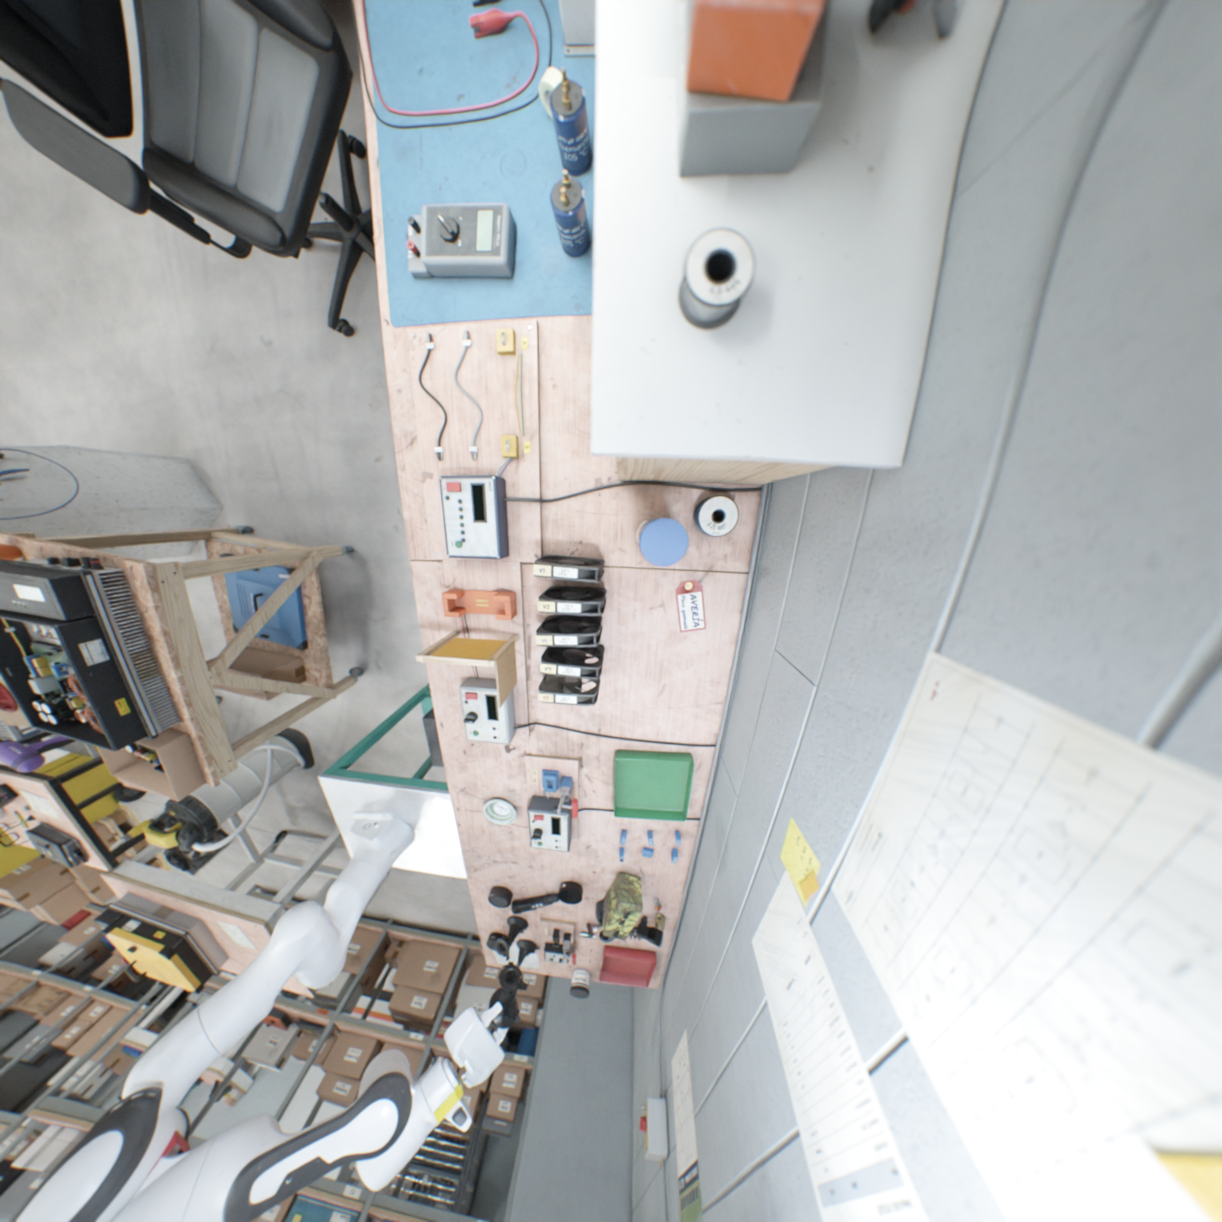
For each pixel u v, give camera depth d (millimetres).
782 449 279
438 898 2381
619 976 1112
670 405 278
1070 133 144
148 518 1255
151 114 631
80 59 557
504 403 551
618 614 668
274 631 1392
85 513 1044
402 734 1853
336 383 1271
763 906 479
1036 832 158
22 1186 1422
